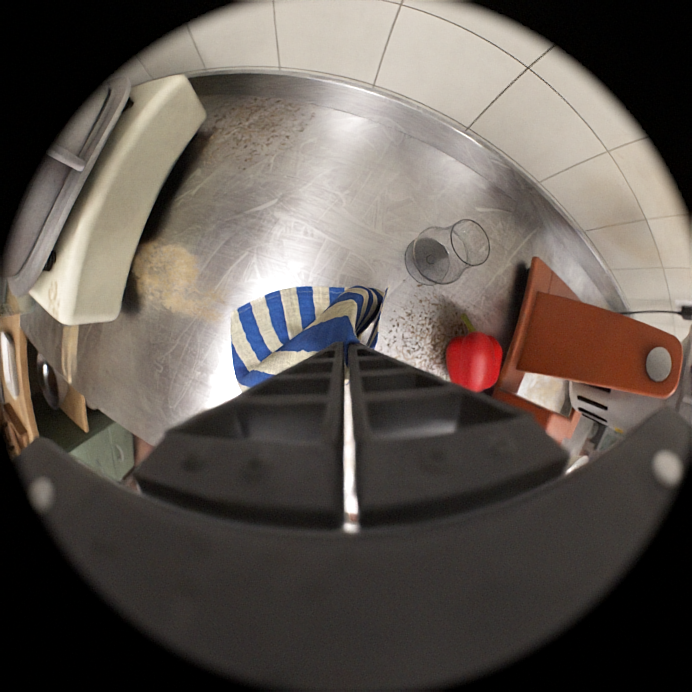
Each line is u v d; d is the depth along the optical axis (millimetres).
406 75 162
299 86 203
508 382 314
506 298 327
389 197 283
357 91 202
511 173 250
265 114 236
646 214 113
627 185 110
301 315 288
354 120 257
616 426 179
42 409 406
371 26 88
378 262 294
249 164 250
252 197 260
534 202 280
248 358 284
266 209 265
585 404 242
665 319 221
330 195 273
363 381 63
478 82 131
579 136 114
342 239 284
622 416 164
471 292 317
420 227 295
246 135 240
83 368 243
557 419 200
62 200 73
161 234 245
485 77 118
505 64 84
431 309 312
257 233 268
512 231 314
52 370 492
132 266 243
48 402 426
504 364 321
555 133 138
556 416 200
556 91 77
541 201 267
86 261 136
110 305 203
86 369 245
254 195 259
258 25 77
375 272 296
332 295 291
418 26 75
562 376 222
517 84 103
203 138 228
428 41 94
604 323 171
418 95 193
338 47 130
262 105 231
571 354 215
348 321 105
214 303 273
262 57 144
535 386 362
